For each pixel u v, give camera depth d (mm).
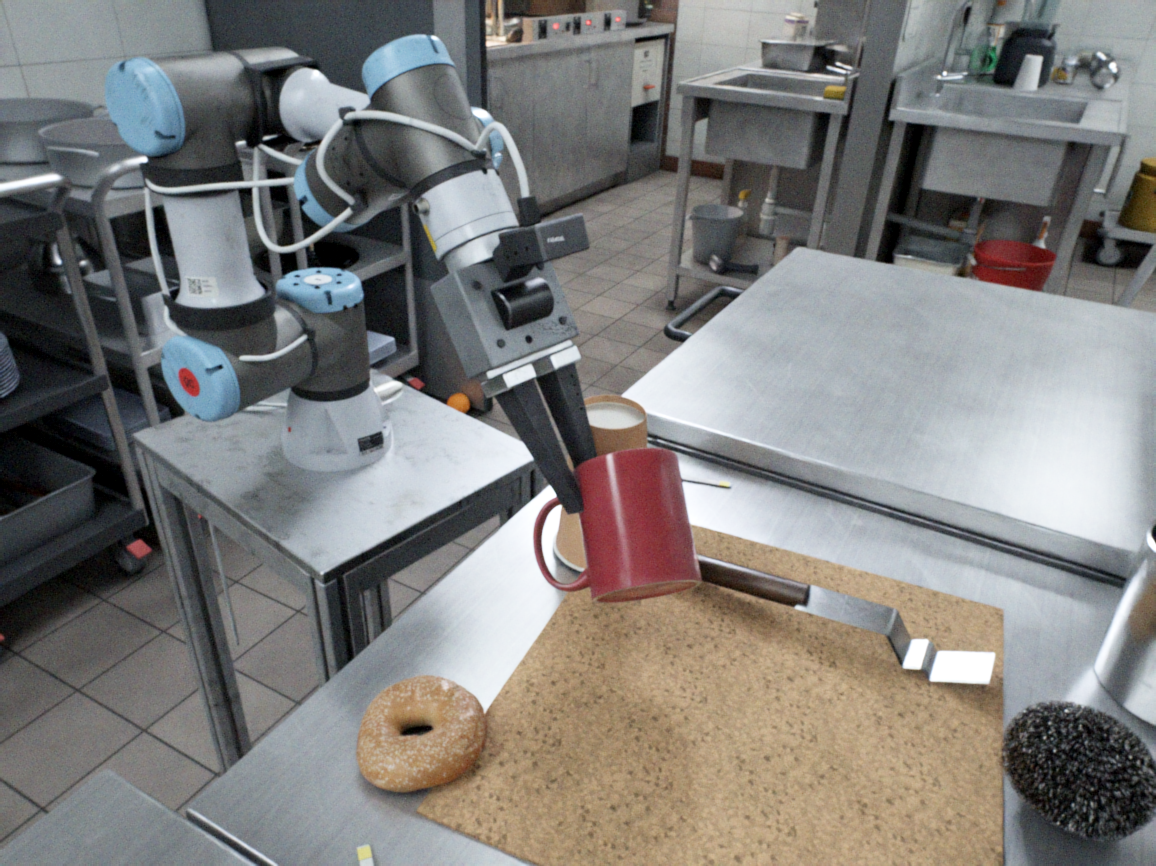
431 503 935
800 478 885
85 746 1635
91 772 1586
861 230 3193
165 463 995
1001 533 806
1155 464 892
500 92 4077
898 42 2812
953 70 3635
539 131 4465
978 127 2811
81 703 1722
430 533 931
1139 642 617
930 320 1215
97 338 1777
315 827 528
